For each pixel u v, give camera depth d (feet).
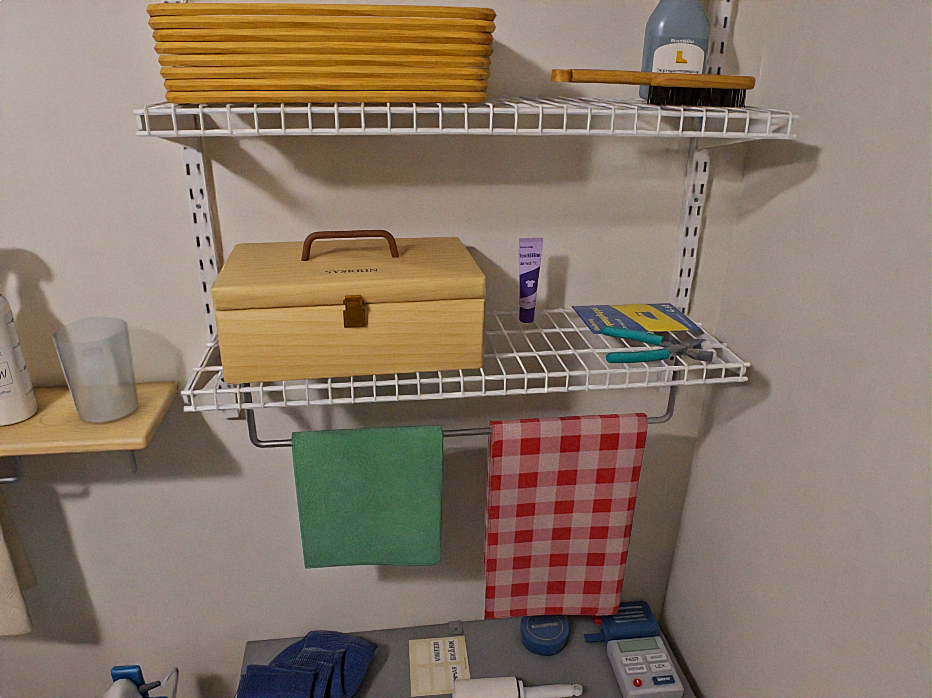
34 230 2.792
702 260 3.329
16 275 2.857
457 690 3.433
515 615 3.408
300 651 3.758
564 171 3.039
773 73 2.878
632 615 3.933
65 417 2.811
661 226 3.221
